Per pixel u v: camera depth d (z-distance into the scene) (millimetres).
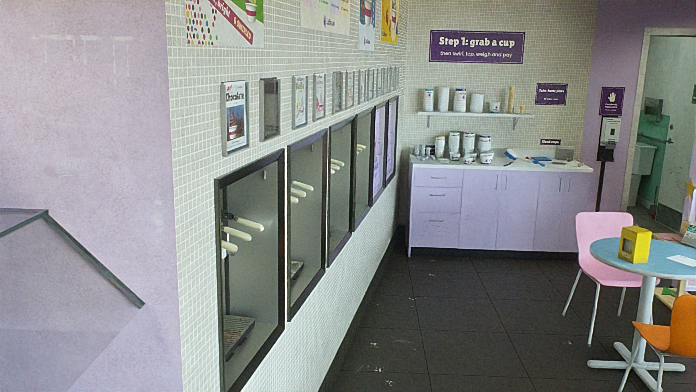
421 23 5722
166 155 1414
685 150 6553
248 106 1830
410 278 5159
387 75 4648
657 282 3927
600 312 4551
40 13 1348
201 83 1537
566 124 5895
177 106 1421
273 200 2227
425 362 3746
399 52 5321
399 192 6103
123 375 1555
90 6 1340
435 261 5603
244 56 1806
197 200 1562
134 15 1341
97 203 1448
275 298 2317
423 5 5683
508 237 5619
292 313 2493
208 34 1547
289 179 2312
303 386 2798
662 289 4500
